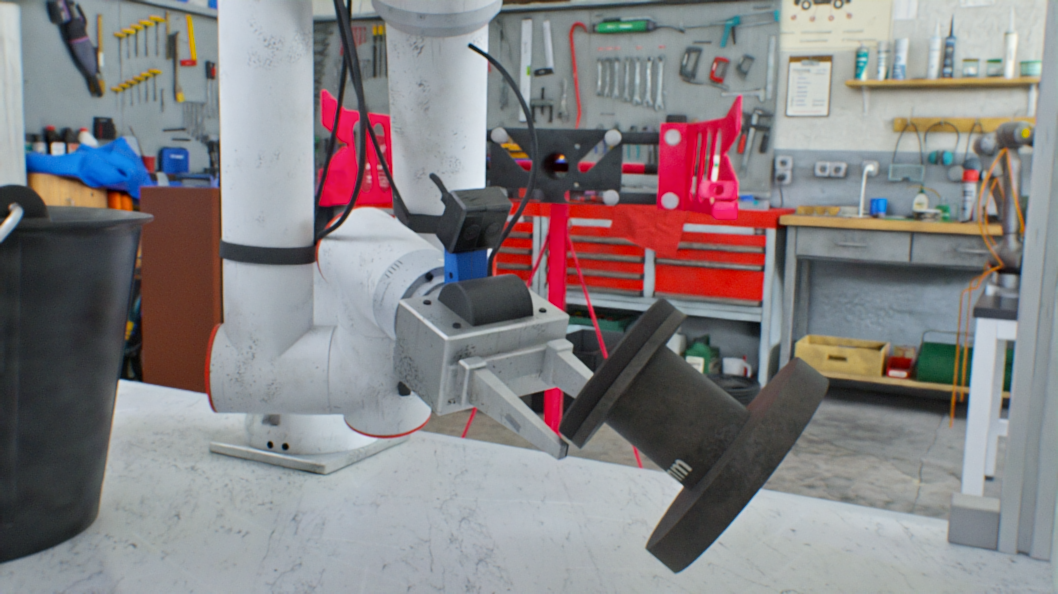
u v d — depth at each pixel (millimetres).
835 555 799
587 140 2684
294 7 774
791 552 802
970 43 4564
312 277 830
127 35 5456
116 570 729
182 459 1005
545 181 2718
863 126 4813
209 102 6033
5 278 683
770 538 832
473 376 633
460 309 662
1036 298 783
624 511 888
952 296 4708
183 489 913
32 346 710
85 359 756
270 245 790
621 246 4982
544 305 702
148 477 945
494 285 672
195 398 1265
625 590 720
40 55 4992
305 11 786
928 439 4028
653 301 4933
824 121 4897
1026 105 4483
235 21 765
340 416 1010
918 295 4777
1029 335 788
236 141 779
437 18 792
